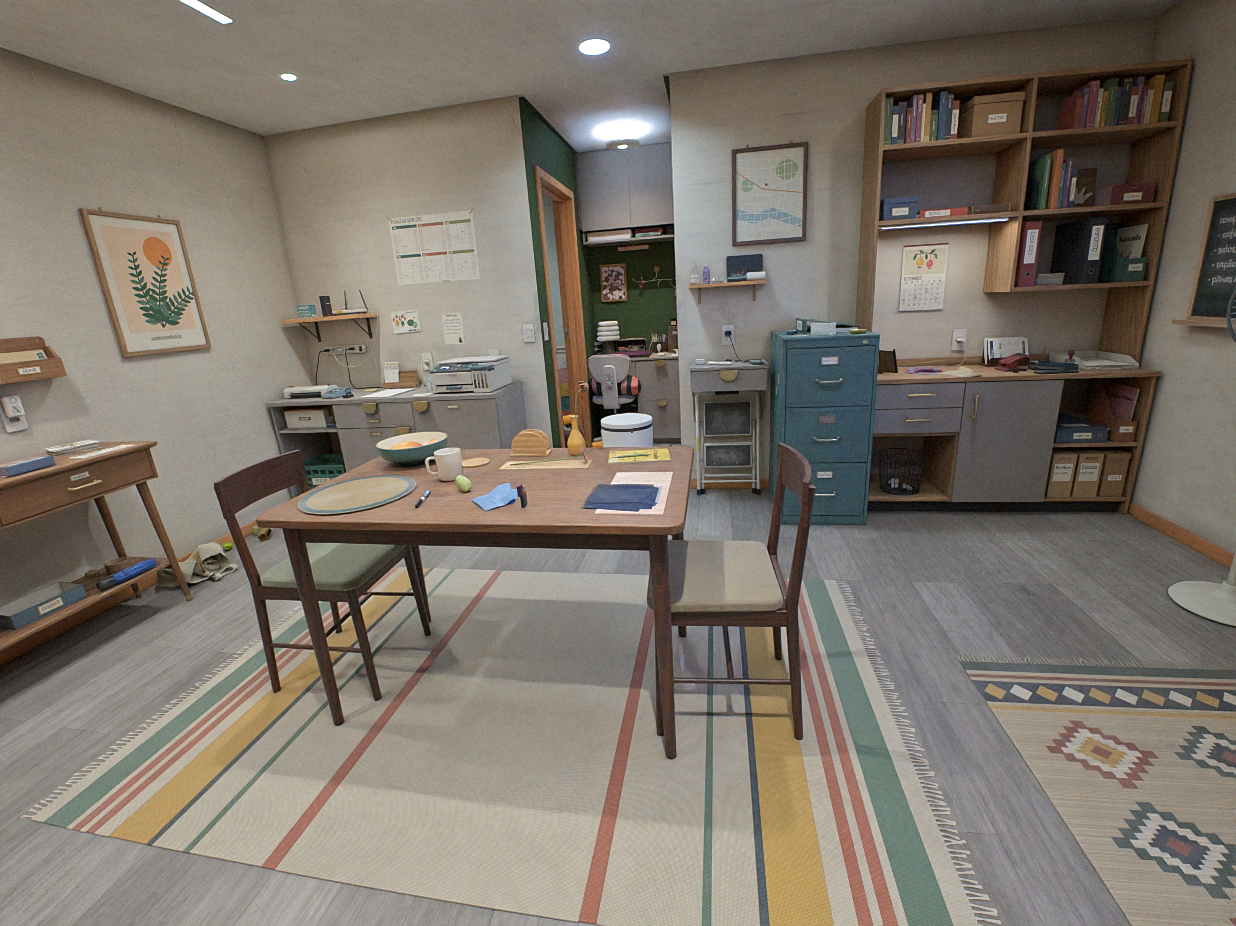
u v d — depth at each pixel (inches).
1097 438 106.96
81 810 55.74
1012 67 104.62
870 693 66.16
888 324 122.76
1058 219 110.54
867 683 67.89
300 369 148.13
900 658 72.24
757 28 96.95
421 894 46.10
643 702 67.44
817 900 43.62
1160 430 101.53
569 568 103.76
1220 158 86.95
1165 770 52.19
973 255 115.63
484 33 92.53
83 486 81.12
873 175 107.23
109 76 95.09
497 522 51.86
